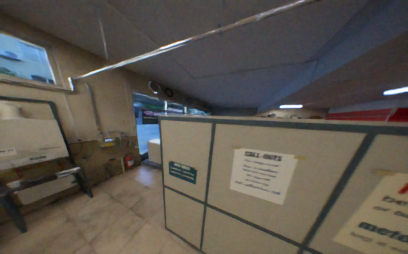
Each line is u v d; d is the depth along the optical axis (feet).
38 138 3.473
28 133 3.293
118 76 6.037
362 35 2.884
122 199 4.911
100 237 3.359
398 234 1.159
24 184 3.441
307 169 1.393
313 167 1.359
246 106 20.579
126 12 2.895
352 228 1.325
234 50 4.255
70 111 4.565
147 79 7.781
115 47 4.426
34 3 2.771
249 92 10.399
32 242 3.149
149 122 9.283
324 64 4.190
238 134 1.686
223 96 12.735
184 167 2.411
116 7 2.773
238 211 2.059
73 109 4.667
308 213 1.518
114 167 6.714
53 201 4.600
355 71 3.663
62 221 3.795
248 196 1.881
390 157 1.060
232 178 1.919
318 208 1.447
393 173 1.067
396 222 1.143
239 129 1.659
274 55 4.452
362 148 1.123
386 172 1.086
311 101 13.180
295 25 3.040
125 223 3.830
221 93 11.326
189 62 5.336
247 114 23.301
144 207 4.538
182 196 2.734
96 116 5.321
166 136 2.443
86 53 4.733
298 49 4.022
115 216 4.075
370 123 1.063
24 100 3.598
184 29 3.360
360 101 11.940
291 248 1.763
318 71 4.481
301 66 5.209
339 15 2.706
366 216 1.239
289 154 1.430
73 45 4.357
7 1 2.753
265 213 1.816
